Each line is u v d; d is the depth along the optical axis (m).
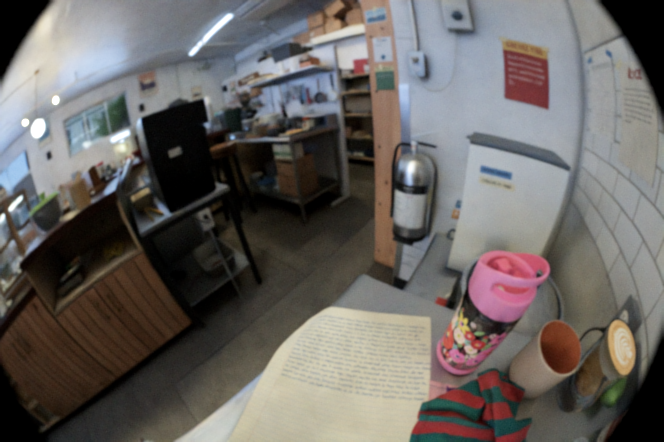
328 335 0.288
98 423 0.404
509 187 0.509
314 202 2.745
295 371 0.243
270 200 2.961
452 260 0.763
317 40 3.200
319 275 1.655
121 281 0.799
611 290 0.166
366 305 0.327
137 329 0.886
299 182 2.104
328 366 0.246
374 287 0.357
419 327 0.277
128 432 0.481
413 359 0.236
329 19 2.896
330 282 1.581
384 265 1.663
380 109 1.104
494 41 0.458
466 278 0.509
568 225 0.508
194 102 0.919
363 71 3.086
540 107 0.474
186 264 1.556
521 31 0.348
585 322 0.240
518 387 0.140
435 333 0.263
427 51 0.664
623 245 0.147
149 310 0.951
